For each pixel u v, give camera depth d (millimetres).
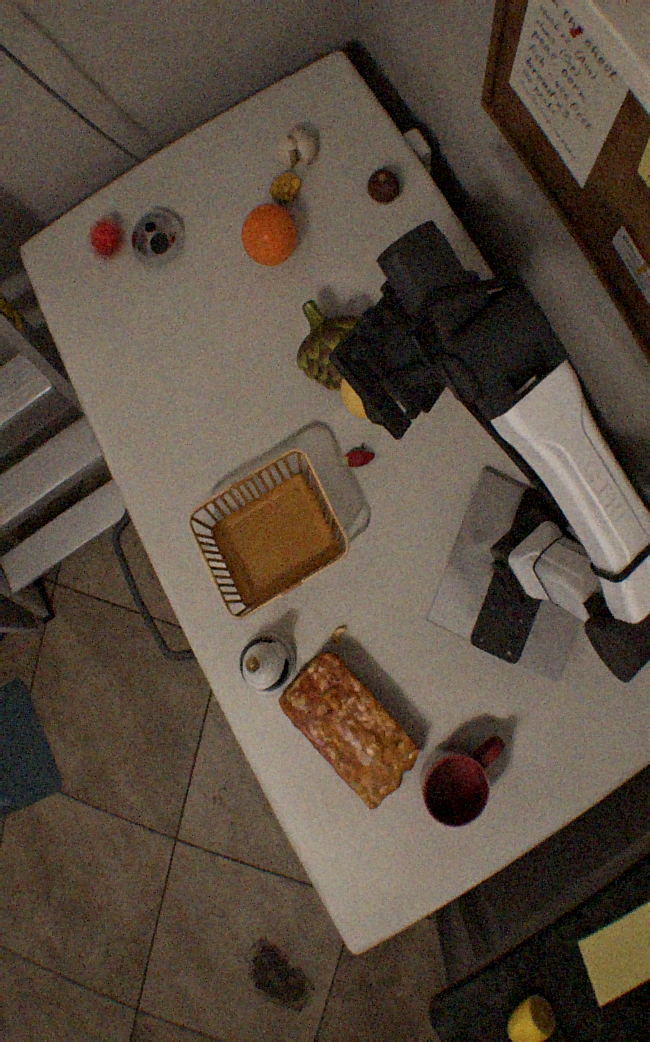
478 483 1059
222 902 1830
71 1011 1810
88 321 1155
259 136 1178
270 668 991
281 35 1204
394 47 1168
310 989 1779
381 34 1185
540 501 1039
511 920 1083
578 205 886
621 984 892
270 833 1847
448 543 1066
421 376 713
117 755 1903
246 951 1807
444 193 1335
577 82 734
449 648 1046
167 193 1176
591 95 723
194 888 1840
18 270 1363
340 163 1159
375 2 1127
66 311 1161
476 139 1084
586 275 985
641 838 1058
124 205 1180
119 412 1130
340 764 983
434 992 1753
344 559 1074
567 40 703
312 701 996
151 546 1099
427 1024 1741
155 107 1202
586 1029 893
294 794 1035
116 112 1160
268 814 1854
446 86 1074
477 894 1307
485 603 1026
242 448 1107
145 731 1907
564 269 1041
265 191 1162
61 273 1172
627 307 901
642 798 1201
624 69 334
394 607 1060
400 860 1010
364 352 729
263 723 1052
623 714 1012
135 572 1965
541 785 1009
